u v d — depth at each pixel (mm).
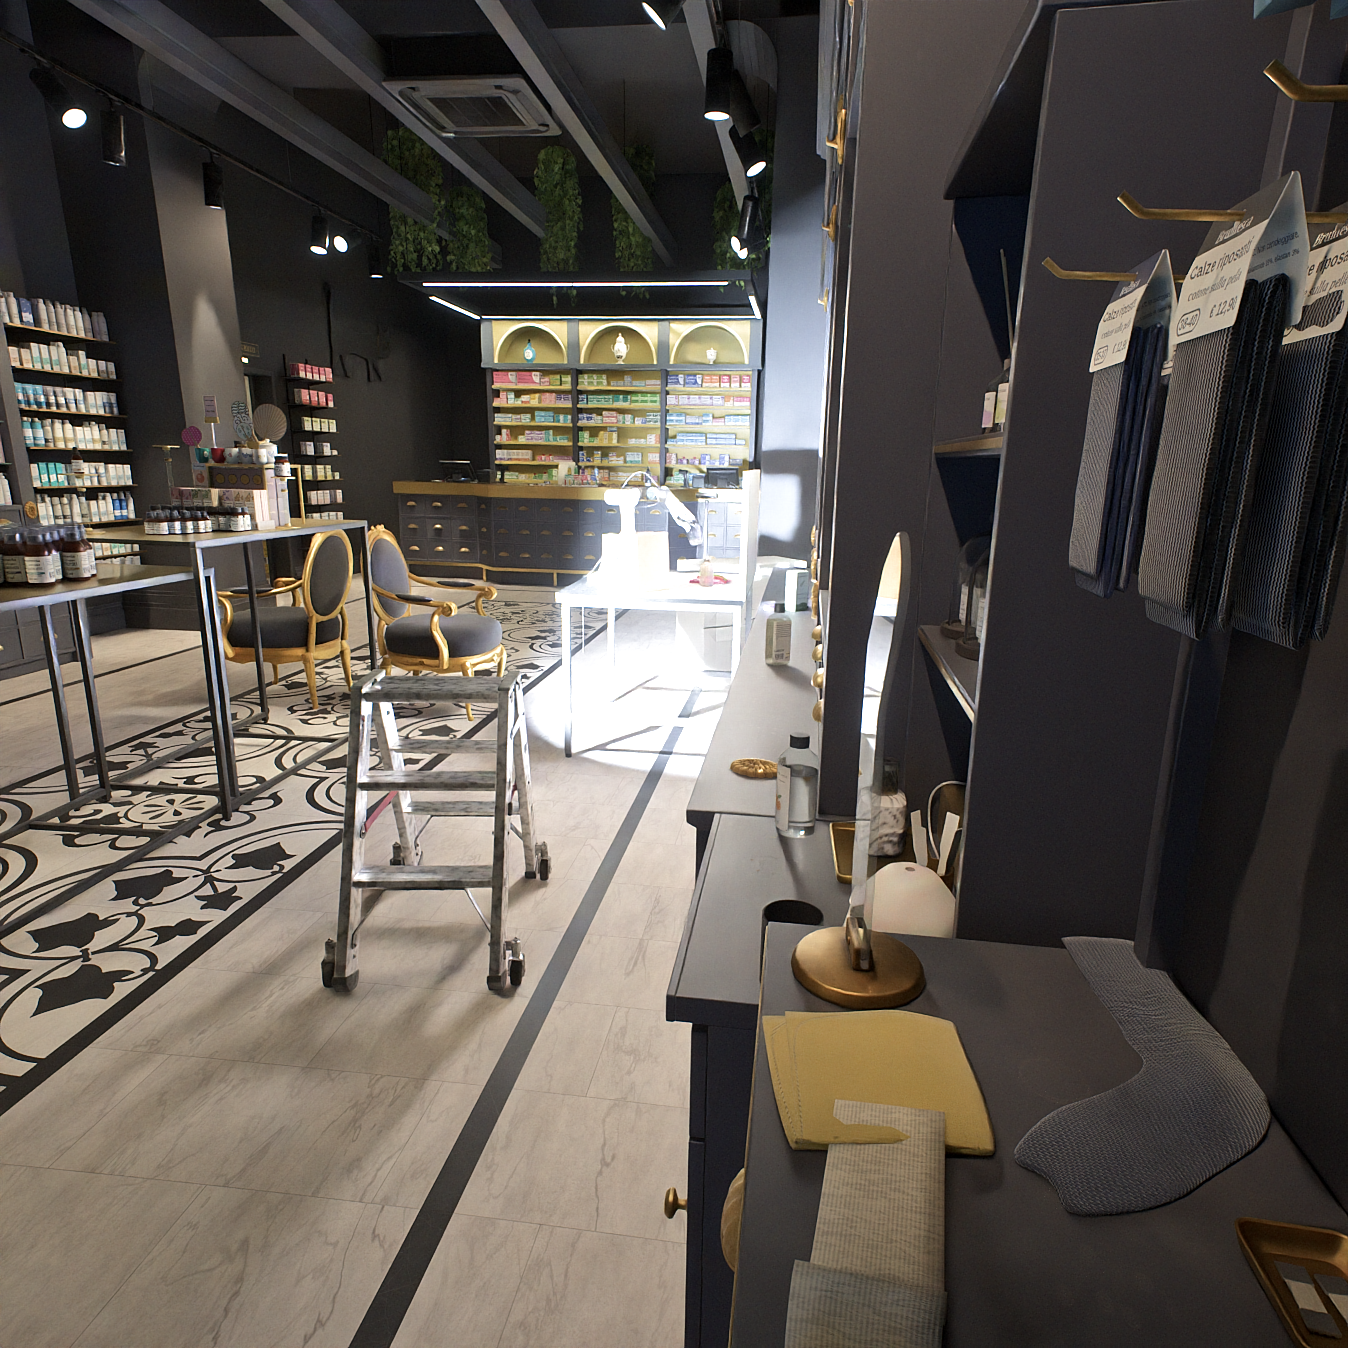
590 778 3874
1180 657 808
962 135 1268
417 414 11855
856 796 1524
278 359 8780
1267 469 520
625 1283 1523
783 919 1058
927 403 1357
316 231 7627
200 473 3735
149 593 6914
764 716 2128
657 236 9505
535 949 2523
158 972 2401
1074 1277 540
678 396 11268
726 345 11042
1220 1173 621
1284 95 694
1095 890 916
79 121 5048
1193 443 503
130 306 6401
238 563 7206
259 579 7486
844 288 2444
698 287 10950
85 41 6018
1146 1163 621
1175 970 855
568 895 2835
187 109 6478
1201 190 758
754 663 2689
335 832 3284
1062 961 873
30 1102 1935
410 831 2837
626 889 2881
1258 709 725
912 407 1361
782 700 2275
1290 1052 662
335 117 9231
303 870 2984
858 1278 471
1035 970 856
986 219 1245
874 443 1382
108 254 6334
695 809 1553
